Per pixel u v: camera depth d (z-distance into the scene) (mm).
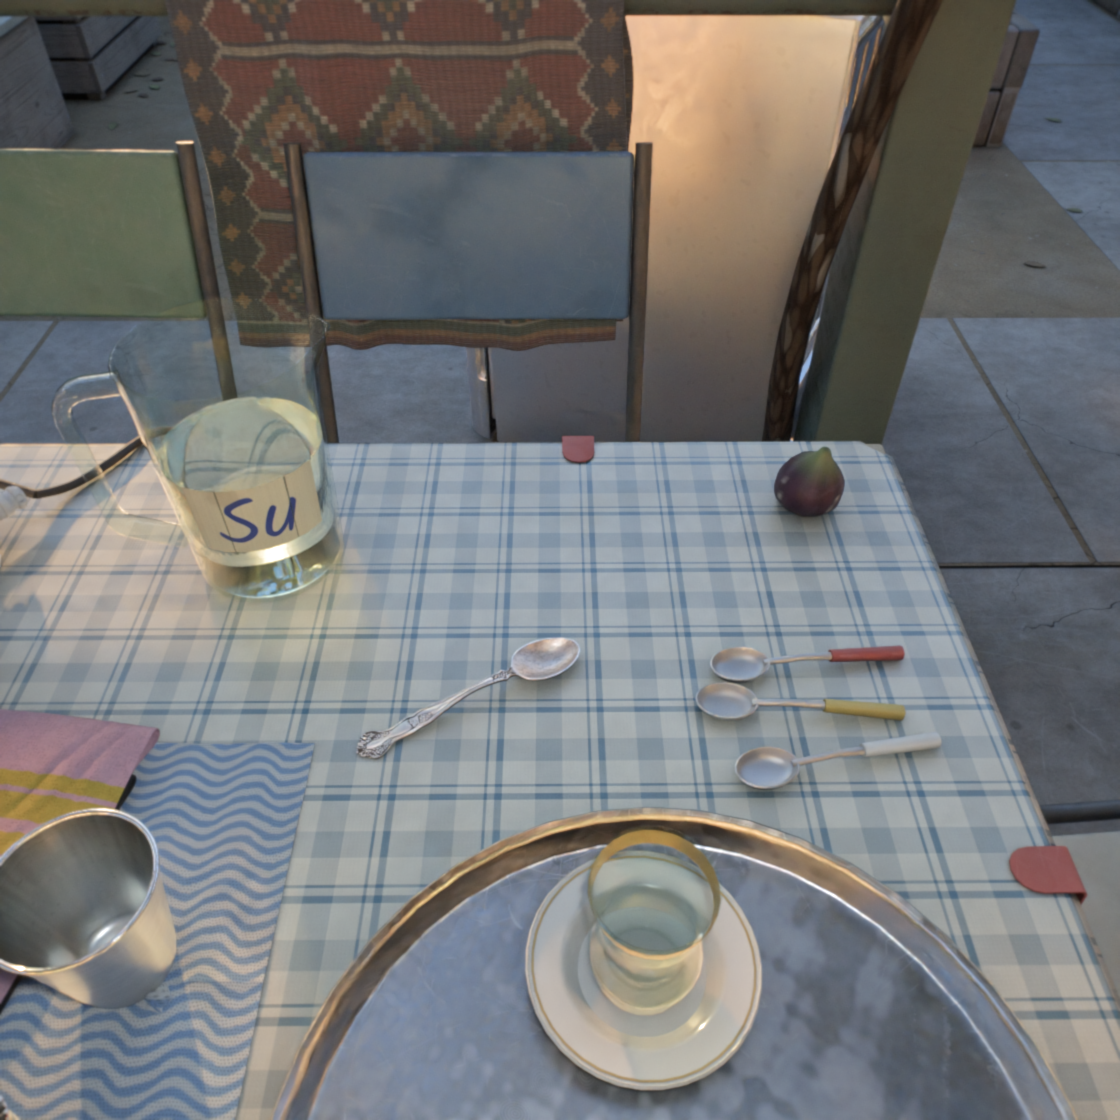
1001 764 541
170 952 445
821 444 758
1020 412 2055
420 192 1011
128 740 534
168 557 663
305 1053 411
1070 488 1870
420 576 650
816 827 512
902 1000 444
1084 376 2157
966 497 1850
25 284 1066
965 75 985
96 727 540
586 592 639
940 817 517
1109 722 1467
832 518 694
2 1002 442
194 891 485
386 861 498
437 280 1058
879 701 574
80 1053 429
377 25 963
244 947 464
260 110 1020
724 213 1389
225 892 484
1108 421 2032
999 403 2082
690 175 1375
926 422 2029
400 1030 434
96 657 598
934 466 1920
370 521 691
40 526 686
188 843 504
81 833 432
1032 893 485
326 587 642
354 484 721
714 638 610
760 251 1402
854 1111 410
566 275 1056
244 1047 431
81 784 513
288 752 545
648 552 667
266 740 553
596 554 666
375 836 508
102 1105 413
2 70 2802
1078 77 3654
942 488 1870
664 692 578
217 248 2611
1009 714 1478
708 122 1314
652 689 580
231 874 491
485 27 963
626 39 1026
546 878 488
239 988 449
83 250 1045
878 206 1084
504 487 719
